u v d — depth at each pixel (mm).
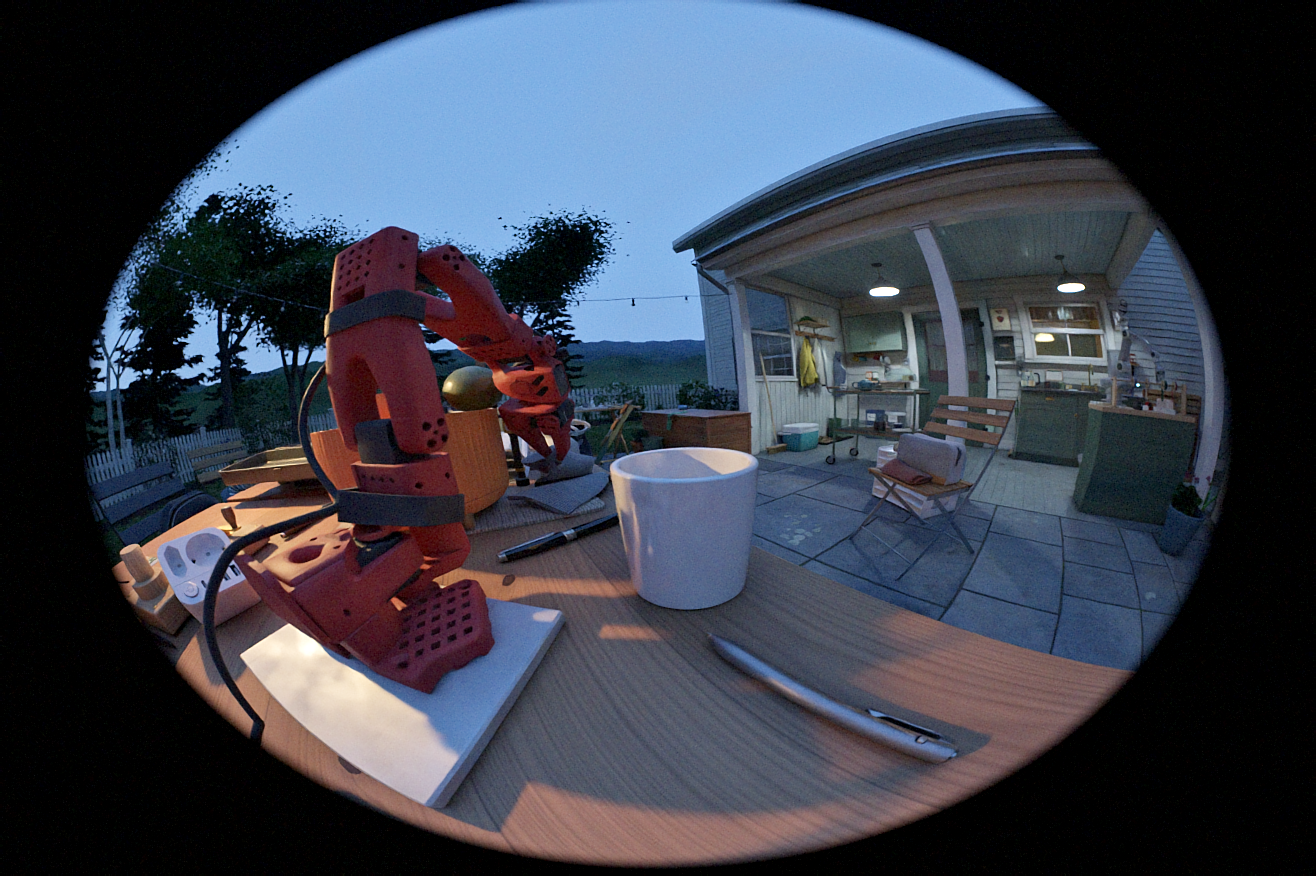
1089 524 544
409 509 111
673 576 136
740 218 4699
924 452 904
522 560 200
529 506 308
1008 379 2072
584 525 246
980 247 1321
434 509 123
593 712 66
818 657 90
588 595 159
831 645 96
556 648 109
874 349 3334
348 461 167
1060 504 861
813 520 1487
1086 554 395
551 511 294
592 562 200
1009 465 1739
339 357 102
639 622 133
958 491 771
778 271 2865
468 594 124
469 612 105
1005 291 1757
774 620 124
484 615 110
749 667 86
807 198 3381
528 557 205
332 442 163
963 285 2183
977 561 758
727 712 65
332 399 110
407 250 95
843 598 132
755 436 3143
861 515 1455
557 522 274
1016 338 1854
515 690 71
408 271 101
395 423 110
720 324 6089
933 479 858
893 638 88
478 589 128
